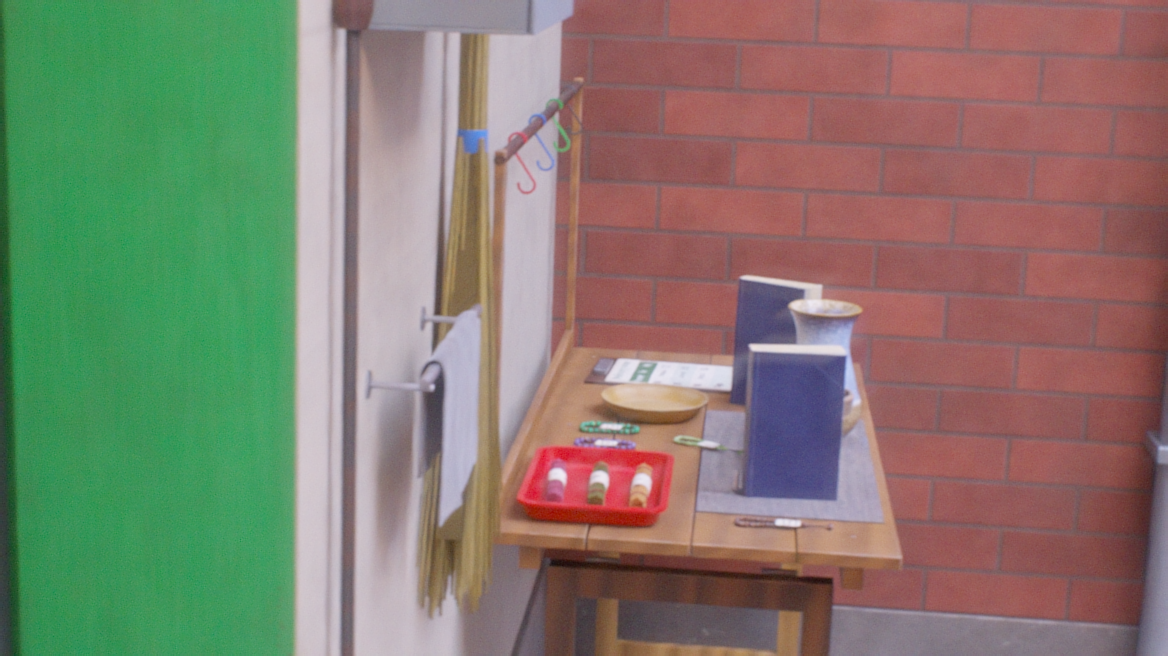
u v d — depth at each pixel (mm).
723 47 2955
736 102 2971
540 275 2867
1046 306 2989
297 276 1296
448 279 1864
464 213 1862
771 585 2142
